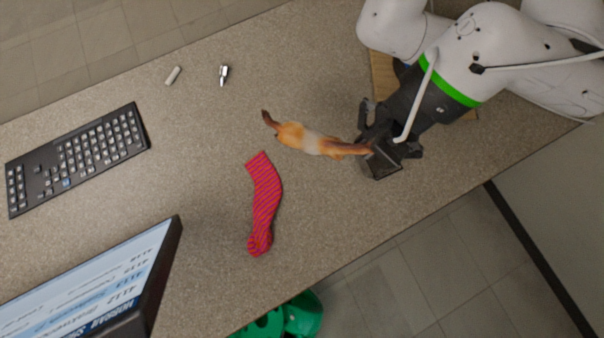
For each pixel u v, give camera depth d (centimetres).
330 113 86.4
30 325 46.3
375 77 88.5
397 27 68.8
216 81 90.4
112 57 189.0
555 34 41.1
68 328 40.6
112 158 80.3
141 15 200.0
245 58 93.1
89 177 78.9
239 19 198.1
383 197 78.1
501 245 148.8
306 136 59.2
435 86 45.7
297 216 76.7
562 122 84.7
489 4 42.5
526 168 129.3
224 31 96.6
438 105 45.8
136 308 38.2
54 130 85.5
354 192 78.6
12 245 75.0
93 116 86.8
